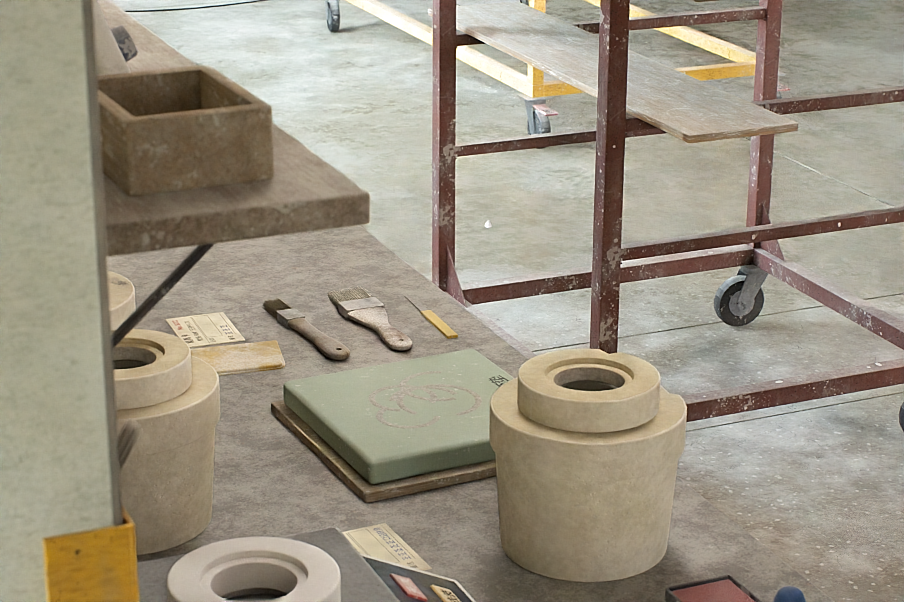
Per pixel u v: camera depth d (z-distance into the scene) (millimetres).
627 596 1793
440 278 4329
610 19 3424
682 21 4374
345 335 2417
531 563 1832
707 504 1975
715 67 6402
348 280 2608
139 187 1251
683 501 1981
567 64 3843
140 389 1824
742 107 3531
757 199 4600
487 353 2362
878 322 4204
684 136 3364
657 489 1807
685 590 1782
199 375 1903
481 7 4363
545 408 1789
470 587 1808
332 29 7790
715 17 4405
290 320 2432
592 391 1792
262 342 2387
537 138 4322
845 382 3896
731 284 4665
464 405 2109
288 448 2099
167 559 1611
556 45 4003
